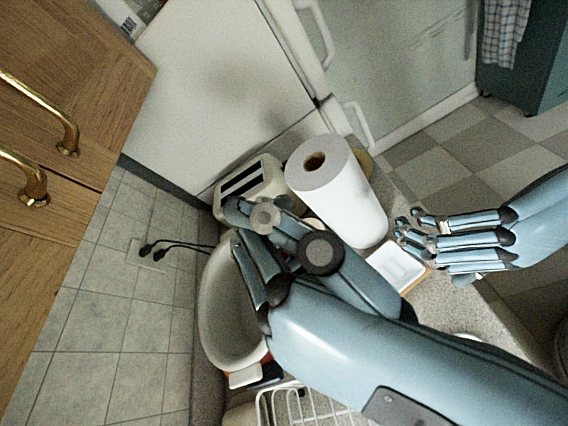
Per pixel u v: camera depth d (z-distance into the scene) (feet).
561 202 0.656
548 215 0.660
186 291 2.145
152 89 1.828
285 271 0.391
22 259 0.565
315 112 2.237
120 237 1.880
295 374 0.397
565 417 0.244
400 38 3.819
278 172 1.981
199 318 1.638
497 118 4.465
